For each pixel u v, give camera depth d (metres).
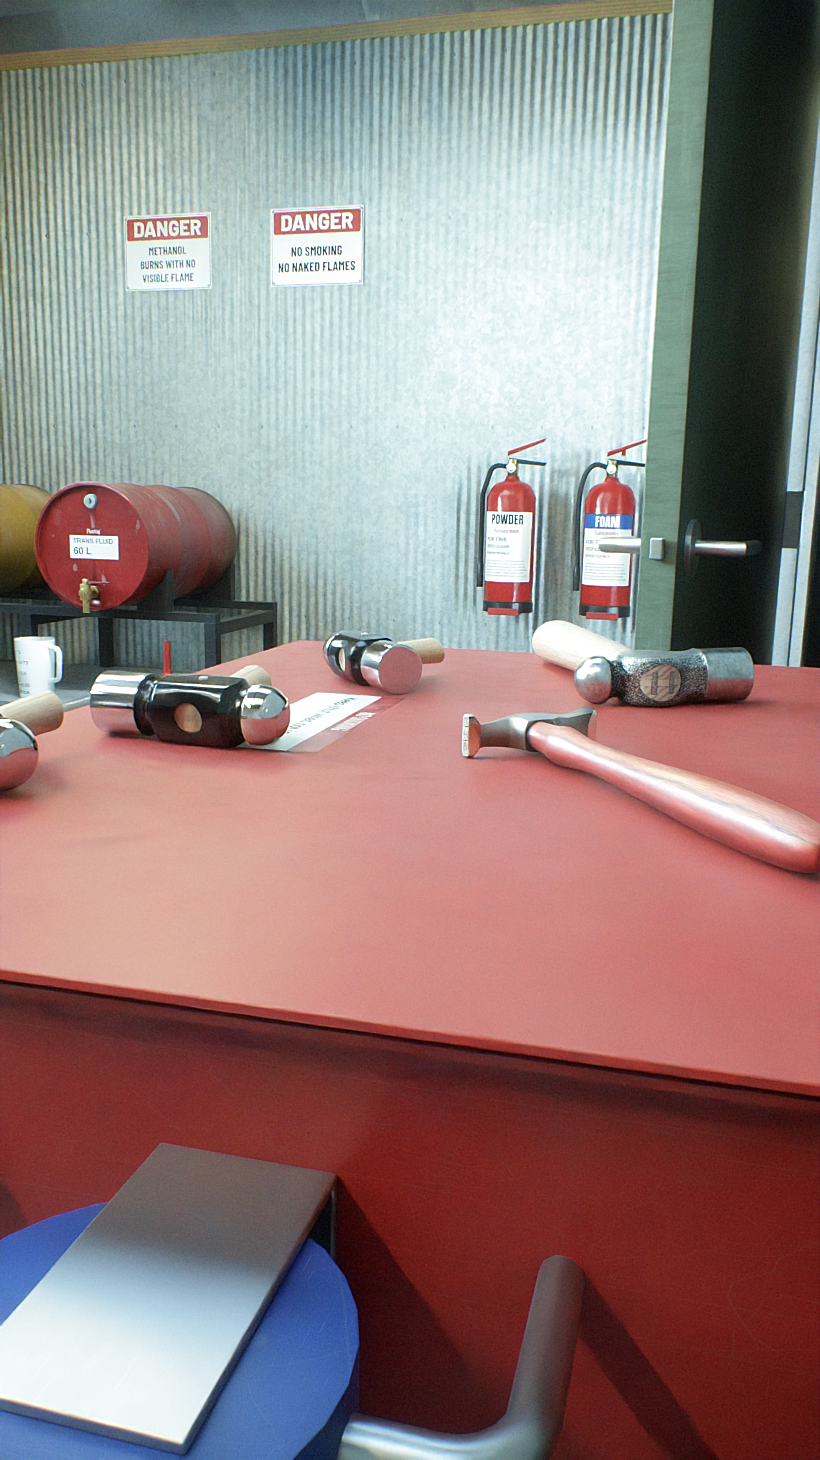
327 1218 0.340
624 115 3.102
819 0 1.693
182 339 3.560
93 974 0.336
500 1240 0.331
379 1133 0.334
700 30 1.062
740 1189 0.308
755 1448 0.322
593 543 3.187
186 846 0.464
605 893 0.418
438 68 3.203
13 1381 0.257
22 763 0.529
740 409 1.421
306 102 3.322
